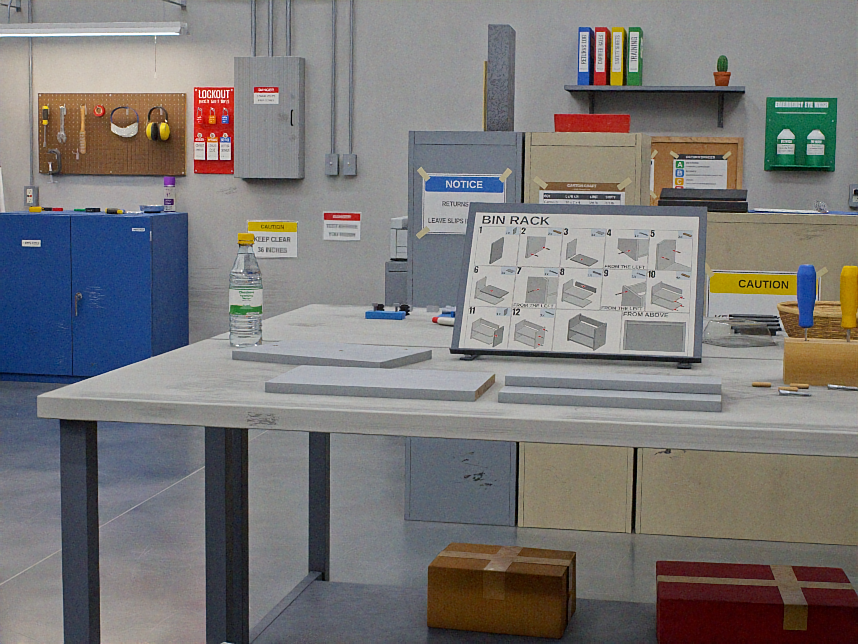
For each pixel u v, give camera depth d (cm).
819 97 762.2
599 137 480.1
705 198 480.3
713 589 314.8
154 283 788.2
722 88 744.5
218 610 294.2
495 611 320.8
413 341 295.7
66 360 797.8
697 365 265.4
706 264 477.5
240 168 814.1
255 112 809.1
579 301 270.2
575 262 274.3
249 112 809.8
